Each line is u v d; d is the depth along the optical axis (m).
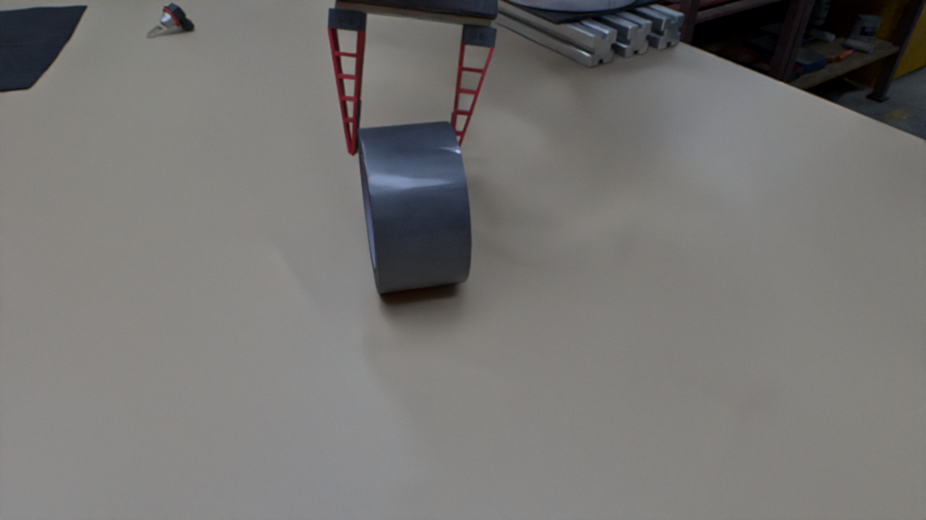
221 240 0.503
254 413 0.372
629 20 0.819
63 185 0.563
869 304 0.455
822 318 0.443
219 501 0.328
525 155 0.616
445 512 0.326
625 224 0.528
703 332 0.430
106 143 0.623
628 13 0.833
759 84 0.760
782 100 0.726
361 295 0.455
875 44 2.678
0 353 0.405
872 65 2.884
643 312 0.445
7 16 0.910
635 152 0.624
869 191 0.575
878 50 2.623
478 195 0.559
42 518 0.319
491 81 0.753
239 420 0.368
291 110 0.685
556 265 0.484
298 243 0.501
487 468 0.346
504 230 0.519
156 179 0.572
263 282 0.464
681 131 0.661
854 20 2.877
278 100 0.704
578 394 0.387
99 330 0.423
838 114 0.700
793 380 0.398
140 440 0.356
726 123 0.677
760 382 0.397
